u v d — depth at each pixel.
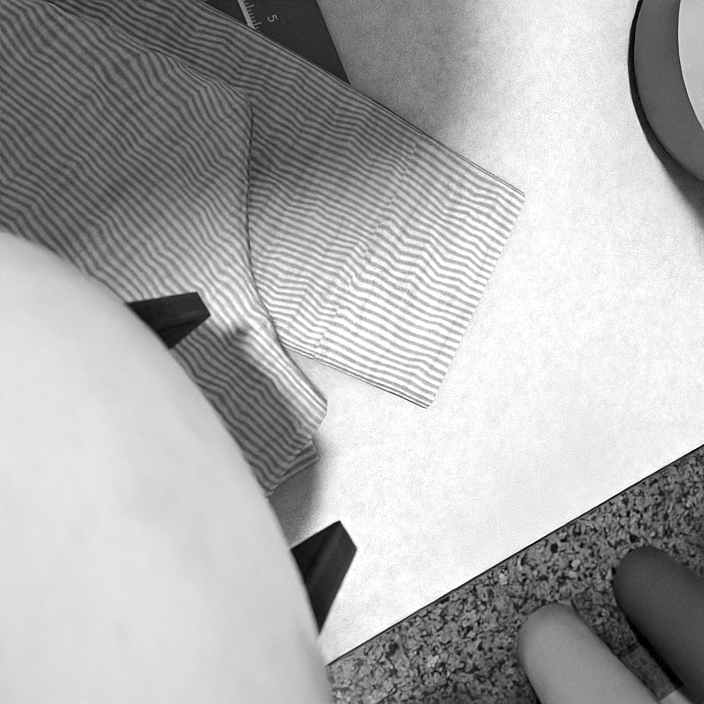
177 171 0.107
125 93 0.100
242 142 0.108
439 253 0.135
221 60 0.117
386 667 0.958
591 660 0.902
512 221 0.140
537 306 0.147
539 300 0.147
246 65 0.119
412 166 0.131
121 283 0.106
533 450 0.148
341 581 0.053
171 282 0.110
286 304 0.123
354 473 0.134
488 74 0.140
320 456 0.132
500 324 0.144
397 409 0.137
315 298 0.126
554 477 0.150
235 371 0.109
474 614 1.002
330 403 0.132
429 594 0.141
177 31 0.114
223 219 0.113
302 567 0.053
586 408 0.152
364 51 0.131
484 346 0.143
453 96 0.138
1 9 0.094
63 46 0.097
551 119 0.146
